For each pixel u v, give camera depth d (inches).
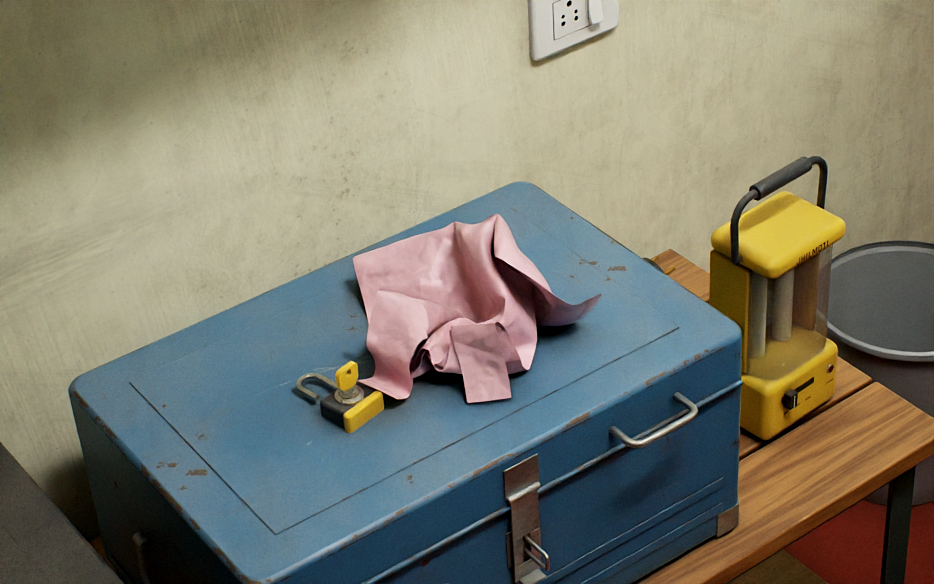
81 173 75.48
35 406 79.20
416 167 86.33
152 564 74.64
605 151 93.54
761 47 97.21
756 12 95.78
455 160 87.62
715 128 97.84
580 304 73.72
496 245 73.36
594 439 72.66
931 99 108.23
